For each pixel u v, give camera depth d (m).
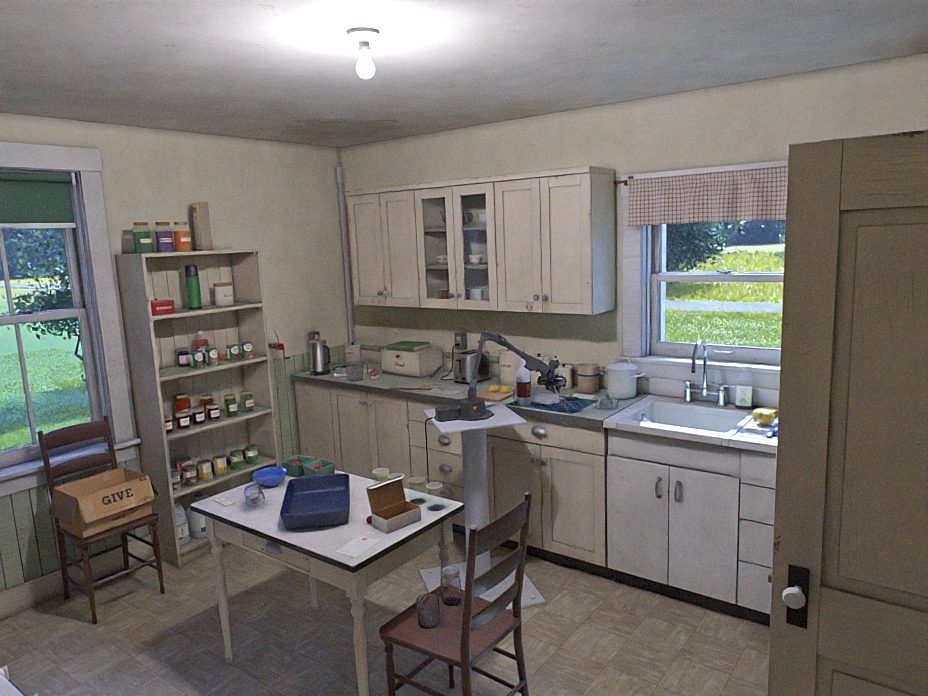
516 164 4.157
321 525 2.595
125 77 2.728
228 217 4.353
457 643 2.341
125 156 3.803
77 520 3.305
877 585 1.561
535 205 3.757
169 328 4.071
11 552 3.476
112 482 3.662
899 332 1.451
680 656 2.928
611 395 3.773
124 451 3.895
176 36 2.224
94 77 2.708
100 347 3.767
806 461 1.601
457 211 4.089
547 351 4.234
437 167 4.530
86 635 3.272
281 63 2.612
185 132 4.079
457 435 3.997
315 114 3.691
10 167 3.356
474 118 4.023
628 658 2.929
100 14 1.987
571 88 3.287
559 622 3.220
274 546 2.611
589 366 4.008
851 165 1.452
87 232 3.658
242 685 2.854
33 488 3.540
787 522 1.650
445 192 4.122
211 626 3.306
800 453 1.606
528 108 3.770
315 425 4.791
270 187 4.595
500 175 3.852
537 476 3.693
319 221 4.958
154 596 3.612
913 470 1.476
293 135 4.386
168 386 4.091
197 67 2.620
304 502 2.846
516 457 3.769
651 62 2.834
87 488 3.559
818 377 1.556
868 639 1.580
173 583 3.744
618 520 3.429
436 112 3.778
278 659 3.022
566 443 3.546
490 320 4.463
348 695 2.765
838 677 1.640
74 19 2.021
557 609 3.331
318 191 4.932
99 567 3.827
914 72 2.898
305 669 2.944
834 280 1.505
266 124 3.939
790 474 1.628
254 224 4.513
